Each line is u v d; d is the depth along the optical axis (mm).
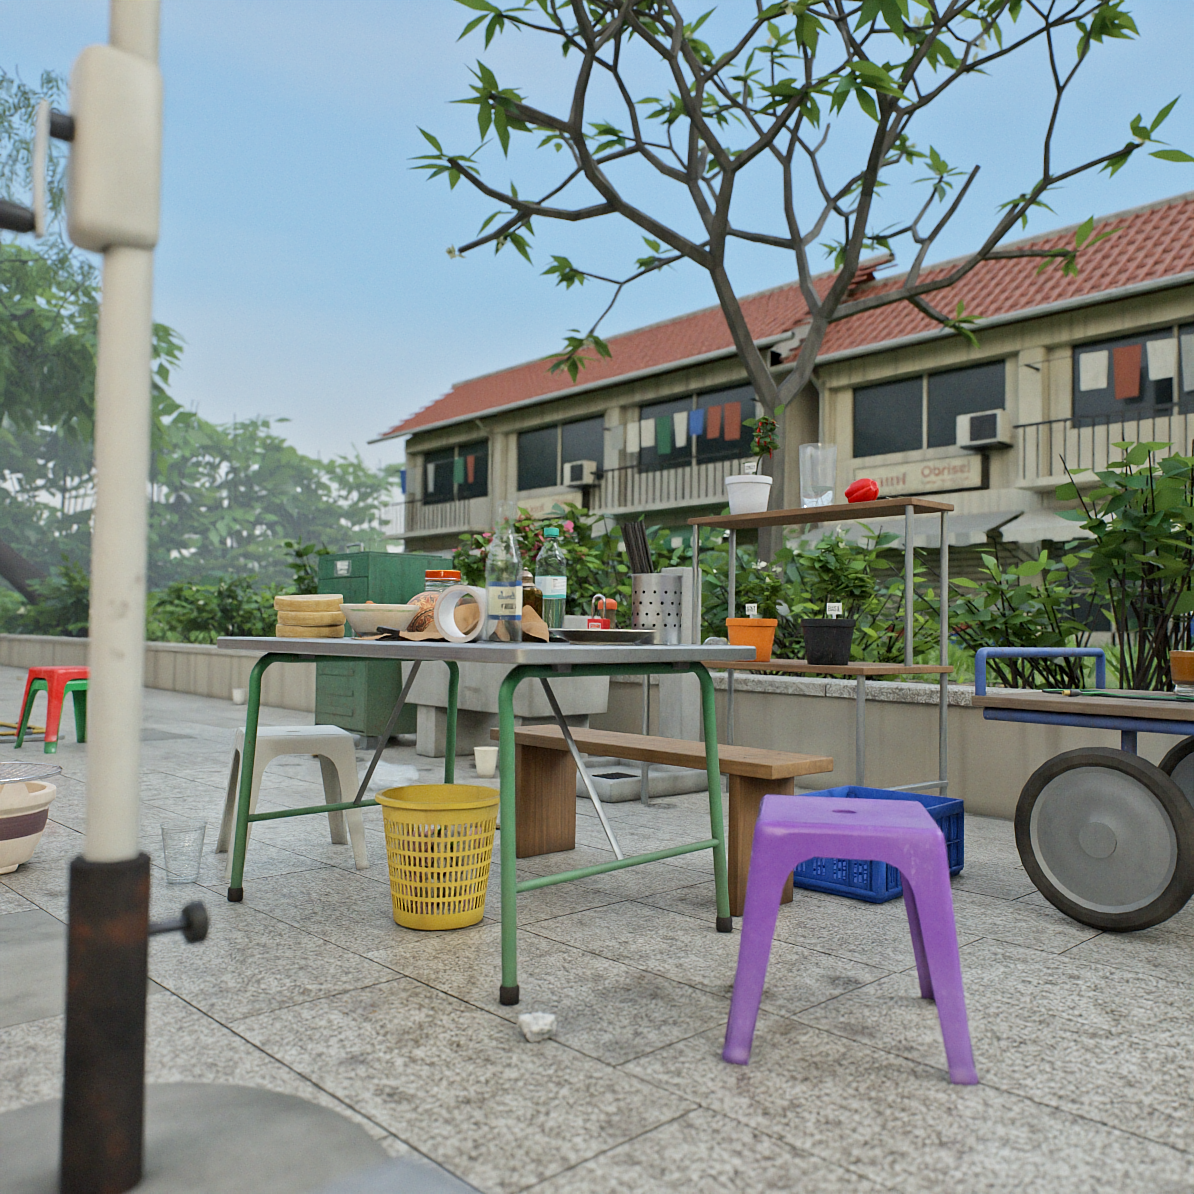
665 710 3850
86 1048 780
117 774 800
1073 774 1994
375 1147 901
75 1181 779
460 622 1946
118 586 803
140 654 818
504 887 1531
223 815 2483
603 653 1606
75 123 797
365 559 4682
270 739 2316
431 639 1808
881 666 2795
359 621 1996
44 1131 895
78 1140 779
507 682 1567
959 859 2374
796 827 1354
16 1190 796
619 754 2236
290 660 2114
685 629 3807
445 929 1883
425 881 1898
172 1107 944
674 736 3811
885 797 2525
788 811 1445
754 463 3336
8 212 762
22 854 2278
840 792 2556
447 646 1592
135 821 814
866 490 3040
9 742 4694
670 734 3827
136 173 805
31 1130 897
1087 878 1965
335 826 2627
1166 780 1871
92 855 796
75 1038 782
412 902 1905
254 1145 875
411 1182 460
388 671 4711
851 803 1523
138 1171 804
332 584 4910
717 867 1909
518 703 3918
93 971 782
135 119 805
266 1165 844
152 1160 842
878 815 1426
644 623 1895
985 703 2179
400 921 1905
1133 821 1909
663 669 1829
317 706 4988
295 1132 903
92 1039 781
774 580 3069
